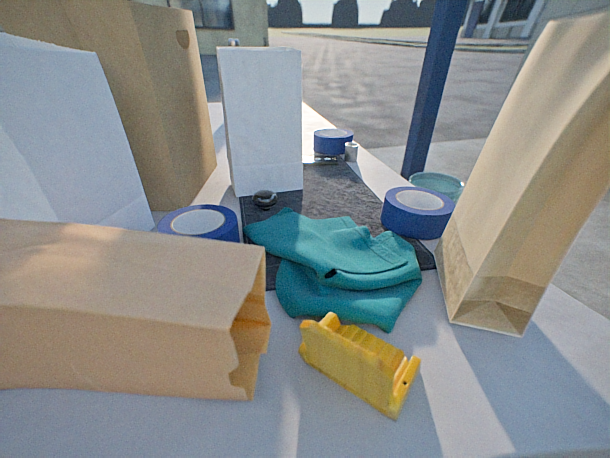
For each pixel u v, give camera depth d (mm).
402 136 3820
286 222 539
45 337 265
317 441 287
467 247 389
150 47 500
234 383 323
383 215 586
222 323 227
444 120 4466
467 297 374
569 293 1578
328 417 304
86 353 273
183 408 310
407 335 384
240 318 383
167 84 543
